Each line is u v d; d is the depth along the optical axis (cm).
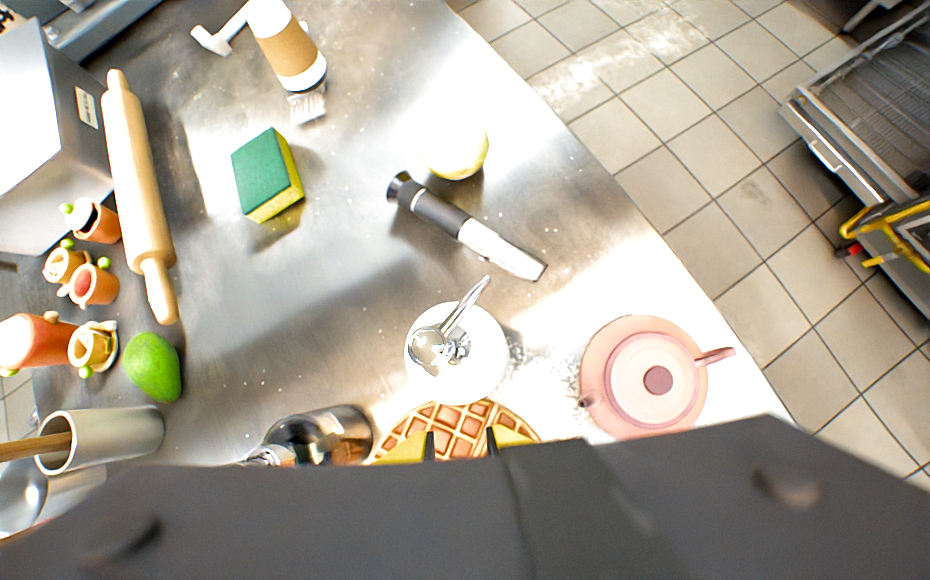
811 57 127.6
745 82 129.5
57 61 44.1
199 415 36.2
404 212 37.5
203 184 43.1
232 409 35.7
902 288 92.3
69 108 41.7
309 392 34.9
